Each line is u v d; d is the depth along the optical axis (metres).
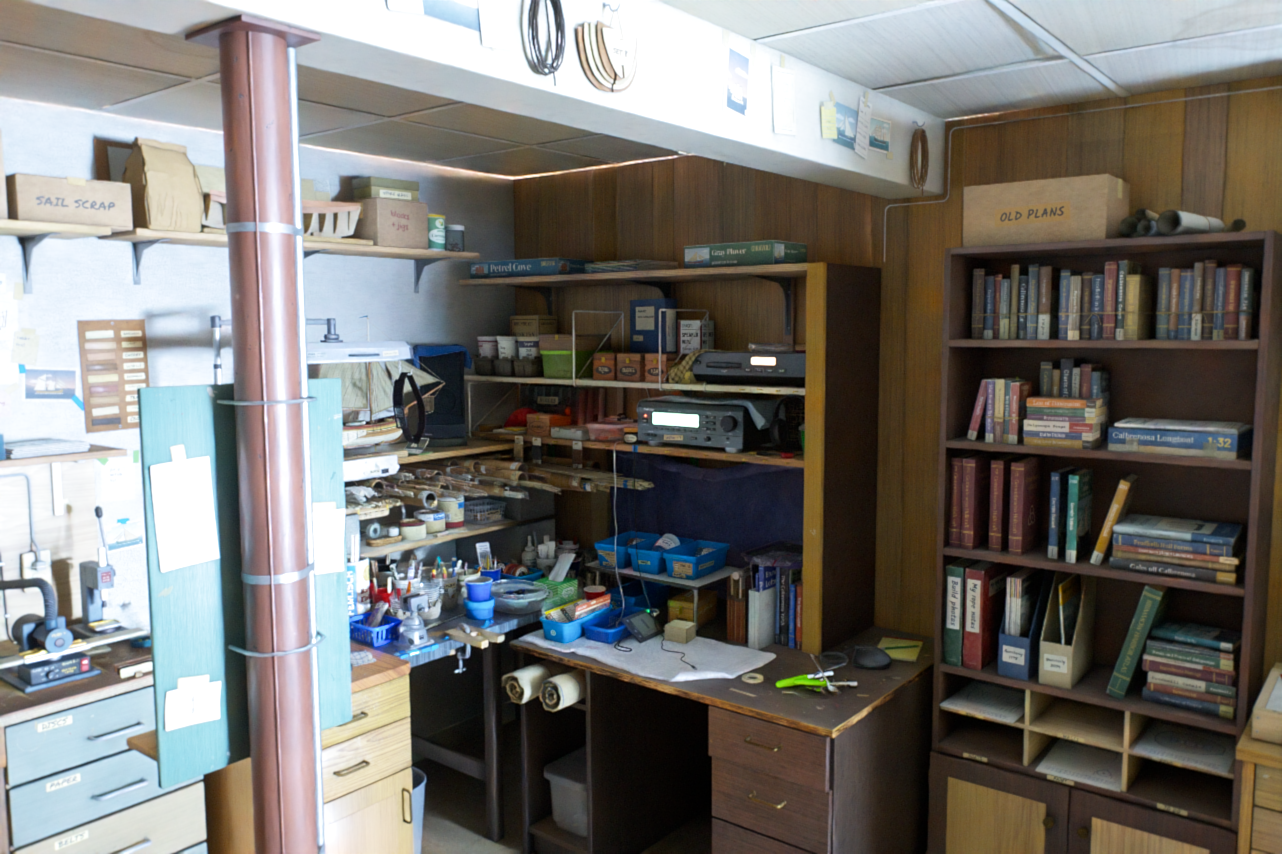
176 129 3.158
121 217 2.799
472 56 1.600
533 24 1.666
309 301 3.567
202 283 3.254
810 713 2.641
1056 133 2.923
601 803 3.171
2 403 2.814
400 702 2.870
